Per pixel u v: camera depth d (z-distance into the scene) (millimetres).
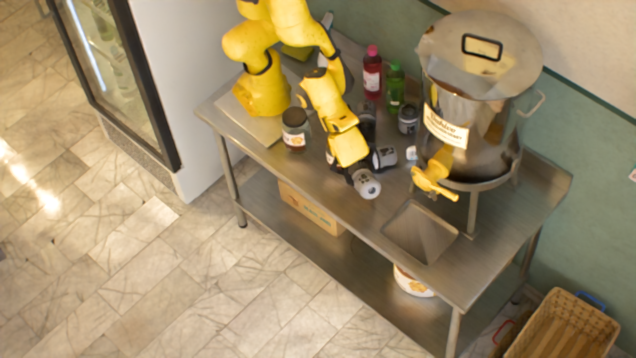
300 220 3215
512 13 2217
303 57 2932
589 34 2056
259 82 2677
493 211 2525
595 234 2604
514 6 2192
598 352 2803
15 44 4248
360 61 2926
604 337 2815
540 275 3025
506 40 2079
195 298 3291
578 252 2743
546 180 2579
